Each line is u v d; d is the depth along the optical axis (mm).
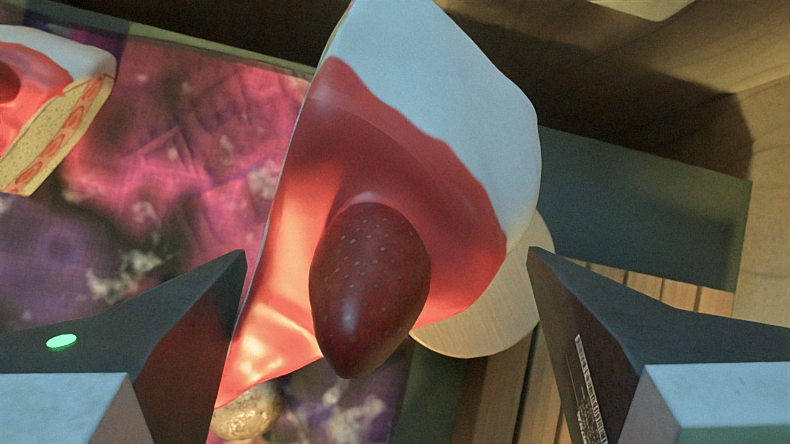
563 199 390
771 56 410
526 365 347
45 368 77
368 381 360
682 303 360
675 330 86
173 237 340
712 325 88
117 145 336
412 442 365
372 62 109
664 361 79
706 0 355
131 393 74
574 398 102
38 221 327
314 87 98
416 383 366
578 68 506
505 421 335
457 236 107
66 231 329
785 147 420
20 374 72
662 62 458
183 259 341
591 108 607
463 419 354
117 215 335
